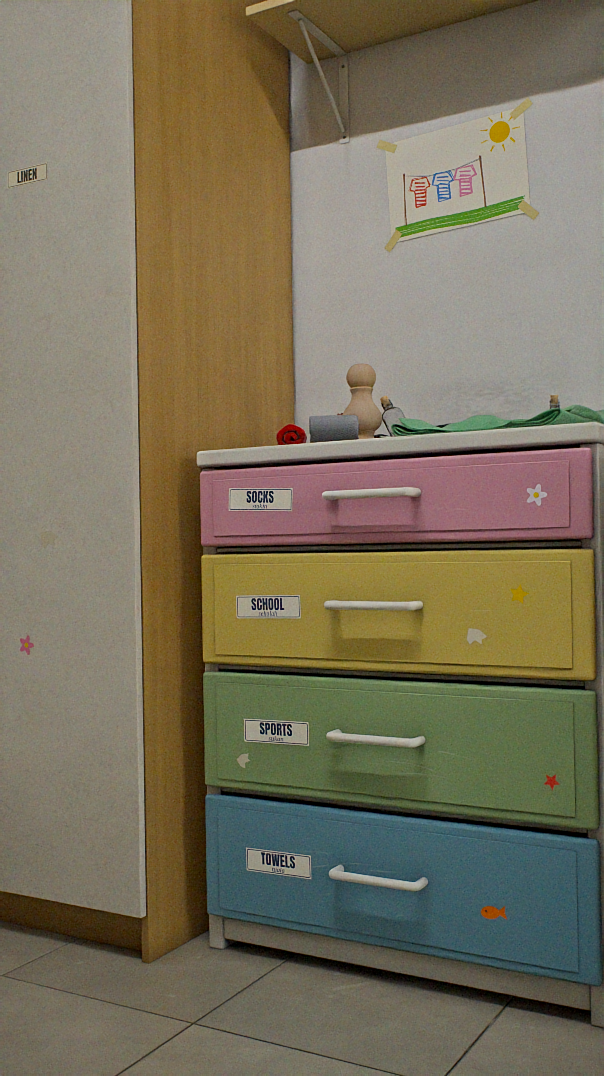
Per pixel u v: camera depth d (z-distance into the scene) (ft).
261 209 7.336
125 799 6.108
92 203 6.226
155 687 6.202
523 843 5.314
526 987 5.388
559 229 6.767
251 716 6.096
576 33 6.713
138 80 6.176
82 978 5.909
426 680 7.066
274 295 7.465
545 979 5.340
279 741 6.002
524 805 5.303
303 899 5.928
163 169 6.369
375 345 7.406
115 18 6.141
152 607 6.192
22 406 6.500
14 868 6.535
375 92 7.404
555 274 6.780
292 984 5.777
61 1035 5.215
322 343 7.612
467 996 5.584
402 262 7.304
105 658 6.180
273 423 7.418
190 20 6.643
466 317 7.075
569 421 5.514
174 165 6.466
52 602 6.381
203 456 6.301
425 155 7.213
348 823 5.789
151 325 6.237
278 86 7.570
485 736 5.403
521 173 6.883
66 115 6.325
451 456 5.514
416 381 7.253
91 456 6.231
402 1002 5.524
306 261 7.677
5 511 6.570
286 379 7.586
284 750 5.988
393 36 7.273
